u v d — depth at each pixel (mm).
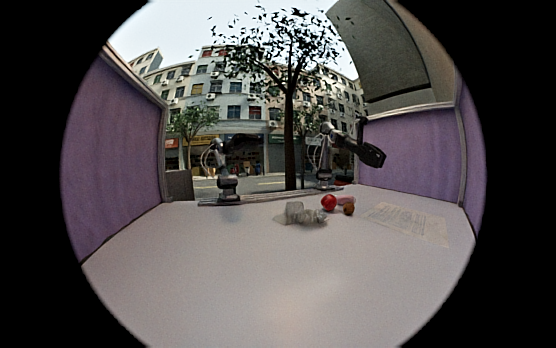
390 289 81
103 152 125
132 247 151
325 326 68
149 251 177
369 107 2729
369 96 2590
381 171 816
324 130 781
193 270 178
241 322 84
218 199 651
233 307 112
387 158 748
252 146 457
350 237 294
